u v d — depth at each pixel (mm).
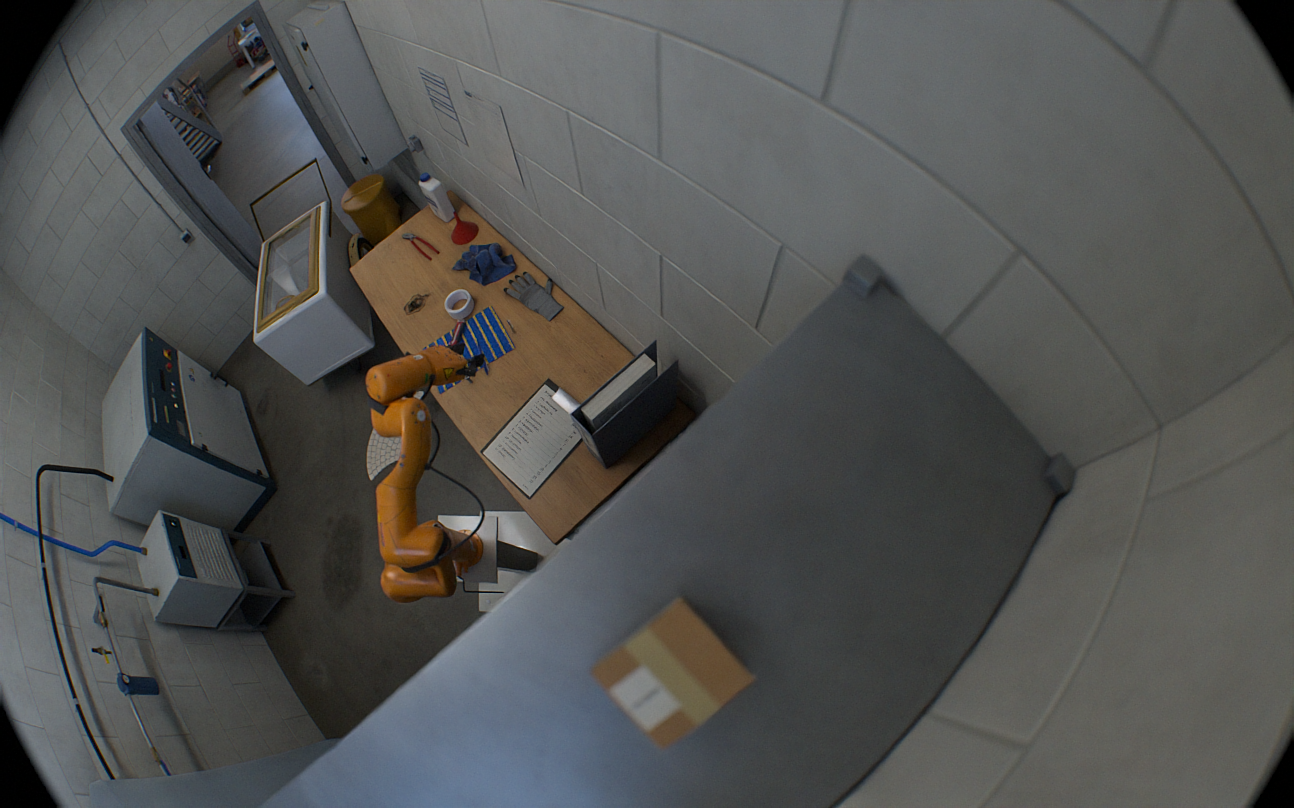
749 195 621
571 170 955
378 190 2577
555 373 1544
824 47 349
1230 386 170
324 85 1307
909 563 411
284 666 1929
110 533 1093
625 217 941
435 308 1648
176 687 1012
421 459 853
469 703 373
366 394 2503
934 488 435
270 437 2422
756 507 435
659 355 1390
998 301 411
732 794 340
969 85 268
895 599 400
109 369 1559
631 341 1497
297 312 1818
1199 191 128
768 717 368
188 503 1665
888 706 363
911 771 301
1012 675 293
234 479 1925
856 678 376
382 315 1650
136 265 1476
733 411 467
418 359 920
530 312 1626
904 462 446
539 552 2191
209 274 2101
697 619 354
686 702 331
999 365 465
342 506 2276
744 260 748
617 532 430
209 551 1547
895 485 438
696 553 422
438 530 877
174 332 2056
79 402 1123
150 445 1283
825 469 446
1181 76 77
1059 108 210
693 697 332
